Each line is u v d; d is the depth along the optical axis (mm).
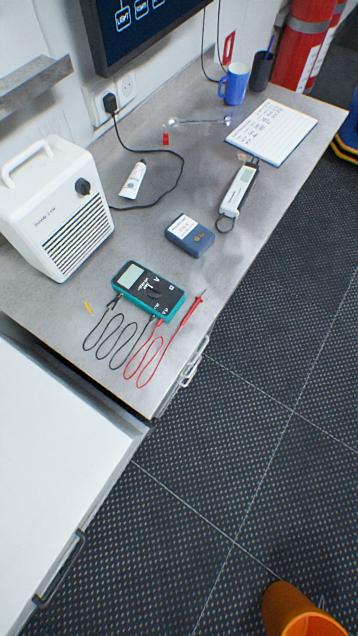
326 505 1157
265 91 1052
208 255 735
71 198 552
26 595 559
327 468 1213
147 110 944
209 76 1088
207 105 1010
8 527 604
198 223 733
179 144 918
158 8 665
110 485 889
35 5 545
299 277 1617
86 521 825
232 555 1084
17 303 668
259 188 840
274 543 1101
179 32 919
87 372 602
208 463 1214
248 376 1374
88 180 566
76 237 626
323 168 2003
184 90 1046
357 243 1727
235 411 1305
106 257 727
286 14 1453
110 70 641
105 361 613
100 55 604
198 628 997
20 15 523
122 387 590
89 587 1038
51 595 591
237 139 914
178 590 1038
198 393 1336
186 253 736
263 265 1648
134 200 812
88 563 1067
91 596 1027
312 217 1809
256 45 1443
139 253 734
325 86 2439
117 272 669
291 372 1386
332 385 1362
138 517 1129
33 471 649
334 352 1432
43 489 634
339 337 1467
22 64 568
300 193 1897
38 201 492
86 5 535
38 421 694
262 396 1335
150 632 990
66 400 716
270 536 1110
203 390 1342
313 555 1088
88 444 674
